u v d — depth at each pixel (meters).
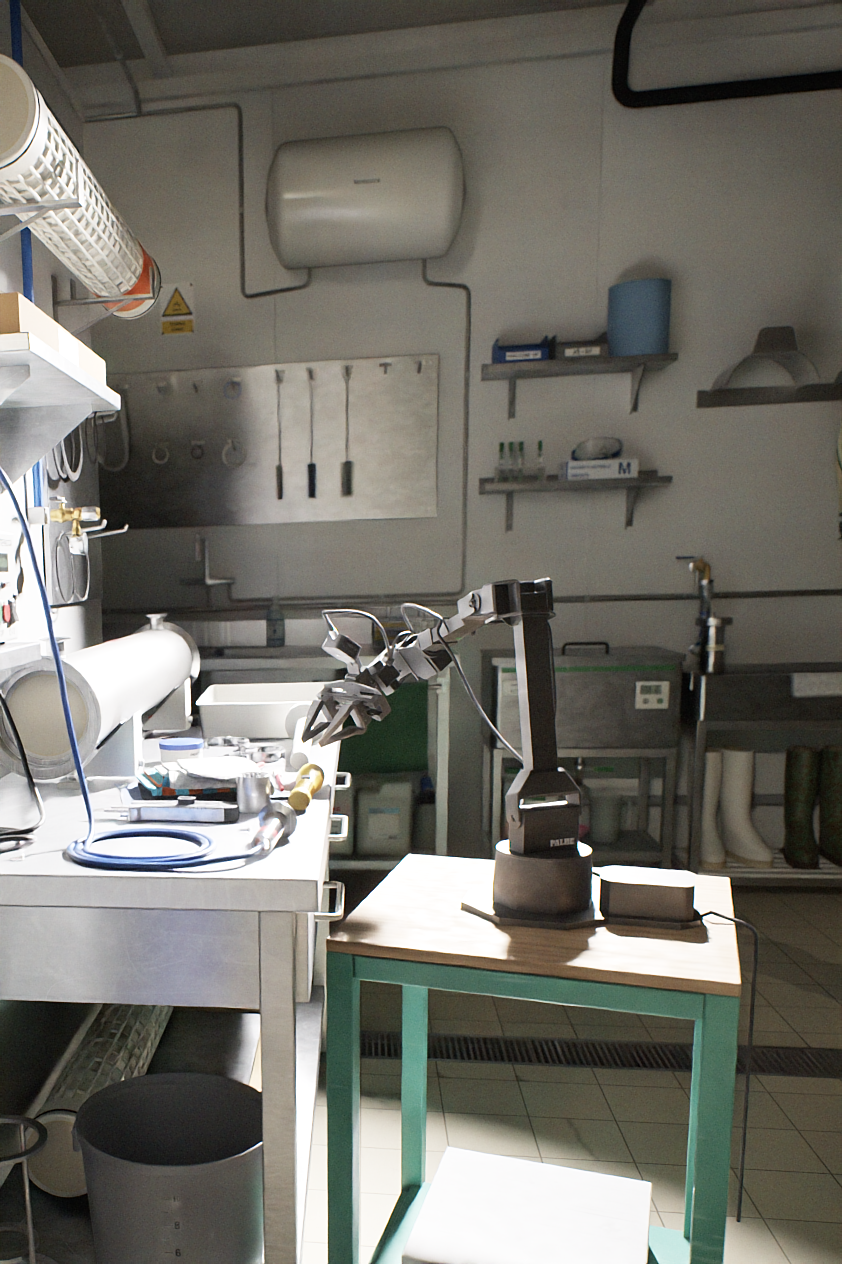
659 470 4.137
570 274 4.075
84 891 1.314
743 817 4.054
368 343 4.234
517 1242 1.608
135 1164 1.432
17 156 1.567
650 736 3.838
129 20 3.740
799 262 3.944
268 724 2.317
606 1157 2.320
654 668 3.797
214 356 4.339
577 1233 1.625
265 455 4.354
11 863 1.375
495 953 1.401
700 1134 1.322
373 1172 2.292
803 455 4.046
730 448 4.083
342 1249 1.542
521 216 4.070
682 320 4.038
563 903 1.520
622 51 3.838
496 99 4.019
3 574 1.470
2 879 1.329
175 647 2.493
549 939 1.447
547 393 4.157
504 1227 1.646
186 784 1.664
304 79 4.079
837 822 3.987
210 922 1.368
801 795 3.998
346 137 3.827
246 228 4.238
